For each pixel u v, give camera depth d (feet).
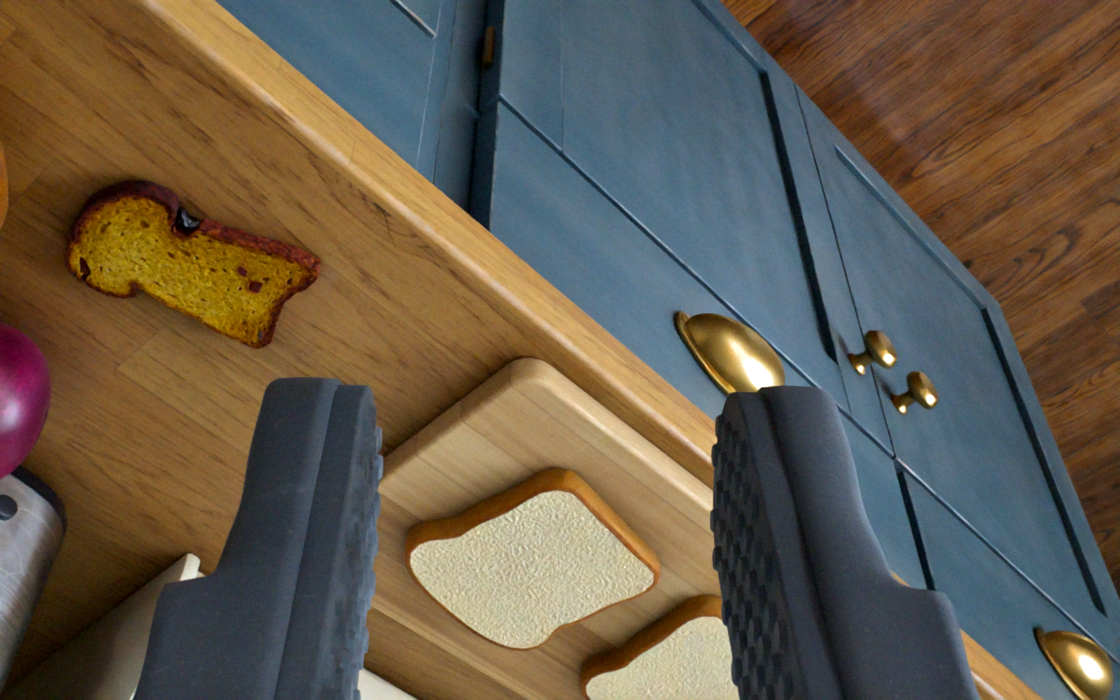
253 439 0.441
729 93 4.075
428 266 1.988
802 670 0.361
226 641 0.359
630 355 2.236
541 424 2.120
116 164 1.873
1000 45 5.040
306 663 0.357
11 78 1.785
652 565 2.281
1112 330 5.956
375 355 2.104
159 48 1.754
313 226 1.941
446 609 2.360
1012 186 5.456
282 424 0.440
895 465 3.317
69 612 2.533
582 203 2.650
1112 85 5.149
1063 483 4.529
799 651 0.367
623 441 2.151
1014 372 4.902
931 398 3.468
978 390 4.439
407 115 2.273
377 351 2.099
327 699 0.370
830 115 5.242
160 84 1.789
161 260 1.945
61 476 2.288
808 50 5.057
